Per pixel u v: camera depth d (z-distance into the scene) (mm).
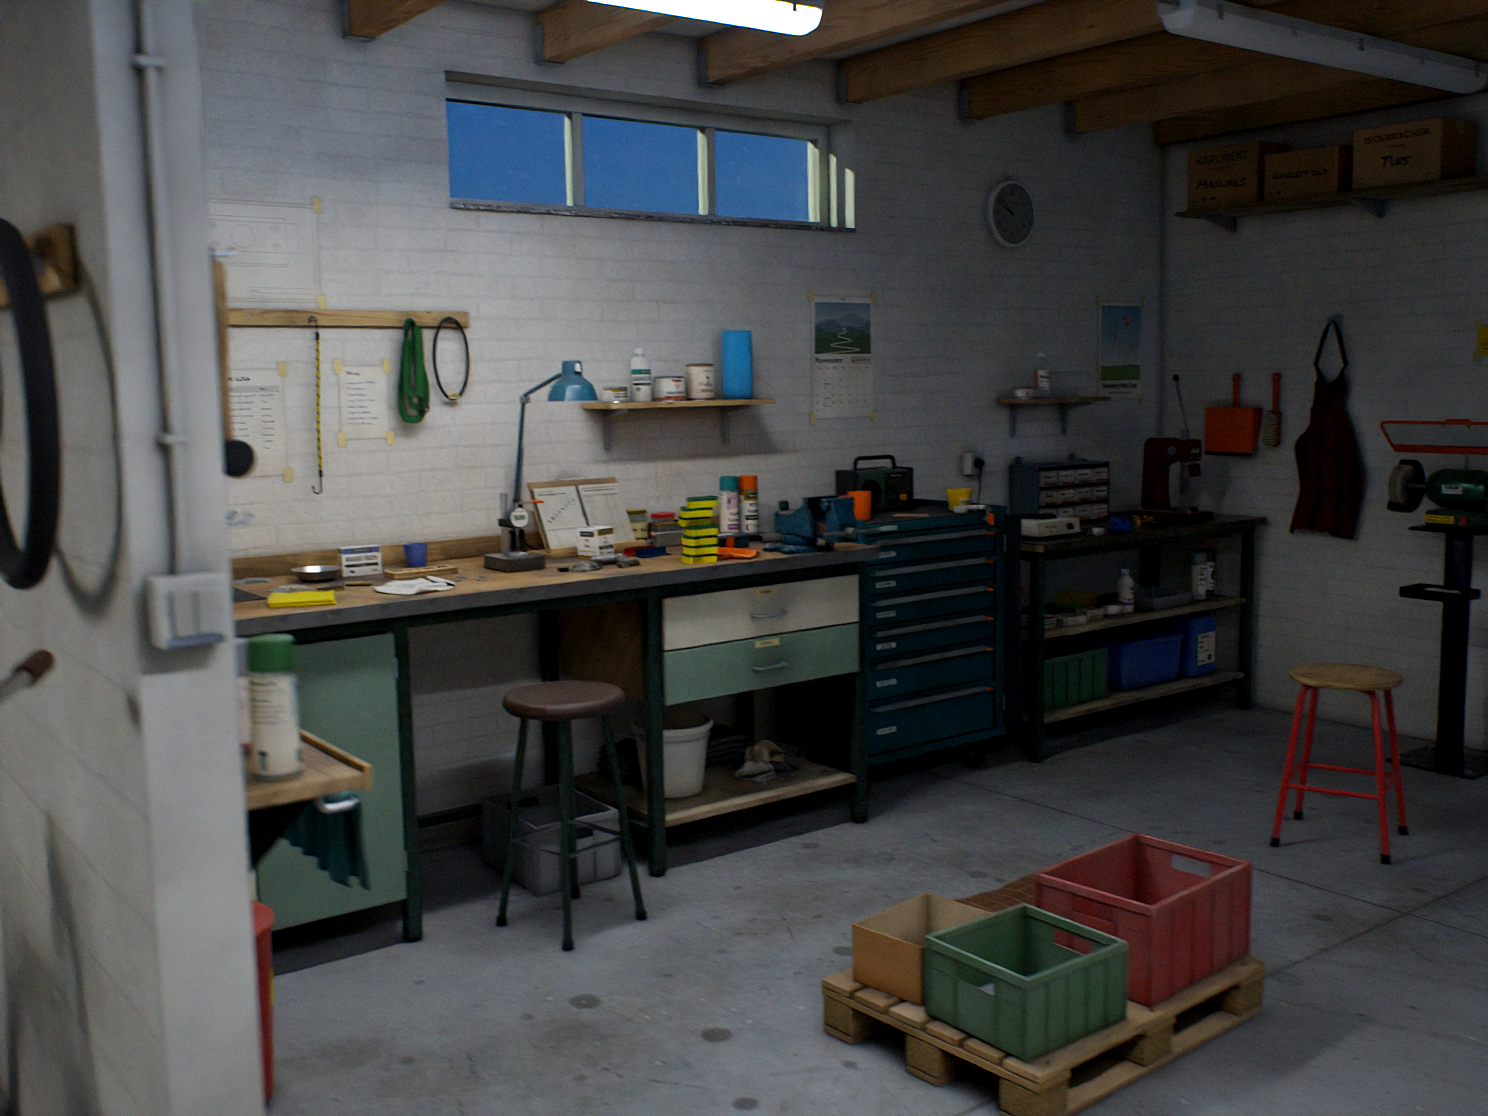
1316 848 4308
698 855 4341
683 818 4203
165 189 1710
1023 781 5067
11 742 2503
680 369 4833
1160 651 5843
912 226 5406
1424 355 5417
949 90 5457
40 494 1703
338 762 2109
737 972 3483
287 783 2003
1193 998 3020
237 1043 1872
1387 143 5196
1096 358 6108
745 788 4478
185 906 1815
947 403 5601
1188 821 4587
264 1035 2850
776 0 3573
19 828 2516
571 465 4613
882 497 5143
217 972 1847
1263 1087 2882
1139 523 5734
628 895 4015
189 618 1737
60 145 1825
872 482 5108
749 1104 2850
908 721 4934
